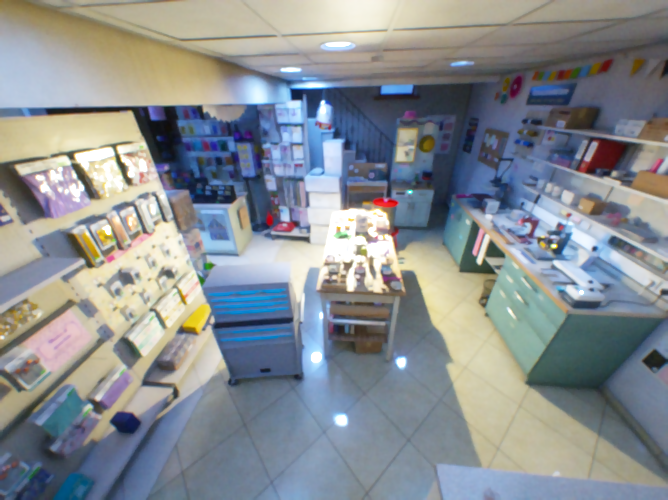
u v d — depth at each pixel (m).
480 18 1.152
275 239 4.577
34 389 1.362
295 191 4.346
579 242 2.309
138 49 1.266
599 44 1.782
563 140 2.561
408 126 4.199
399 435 1.856
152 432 1.907
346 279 1.999
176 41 1.412
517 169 3.275
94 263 1.559
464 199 3.635
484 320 2.802
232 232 3.841
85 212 1.649
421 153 4.401
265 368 2.144
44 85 0.891
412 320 2.824
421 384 2.186
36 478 1.319
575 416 1.942
